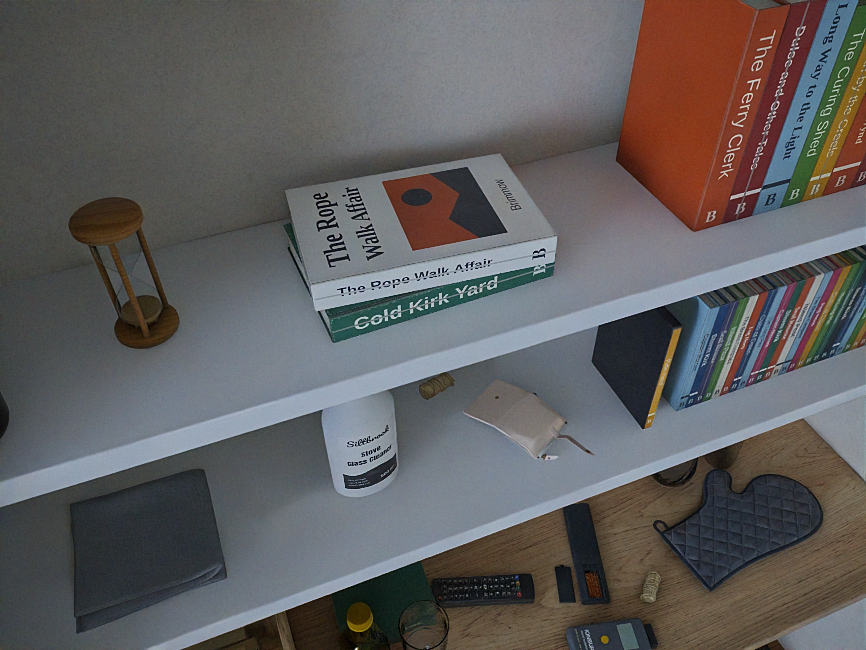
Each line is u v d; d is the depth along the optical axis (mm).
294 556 855
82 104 639
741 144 704
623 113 874
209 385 620
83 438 581
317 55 689
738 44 636
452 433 980
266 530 880
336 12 669
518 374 1055
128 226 575
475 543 1304
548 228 672
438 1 698
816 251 764
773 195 773
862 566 1265
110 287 639
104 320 679
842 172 792
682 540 1274
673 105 740
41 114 632
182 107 673
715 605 1218
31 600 820
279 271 727
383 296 650
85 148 664
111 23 606
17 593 826
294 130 729
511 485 921
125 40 618
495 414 982
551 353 1084
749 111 679
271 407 609
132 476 937
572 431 980
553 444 965
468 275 663
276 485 925
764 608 1213
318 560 851
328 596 1237
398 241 661
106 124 657
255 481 929
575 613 1211
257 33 655
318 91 712
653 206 798
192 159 709
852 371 1051
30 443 579
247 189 752
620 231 767
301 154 750
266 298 698
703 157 718
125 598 806
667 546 1296
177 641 792
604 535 1313
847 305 988
